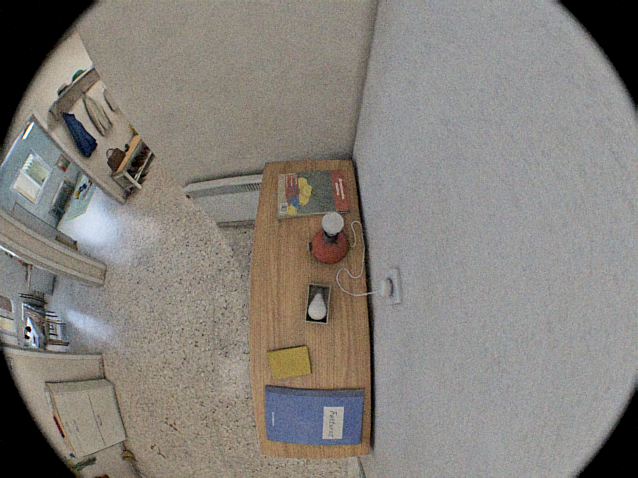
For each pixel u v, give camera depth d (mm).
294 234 717
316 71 502
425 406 237
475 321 172
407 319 362
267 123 717
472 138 159
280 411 492
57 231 1041
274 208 752
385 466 314
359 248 706
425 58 187
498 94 98
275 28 322
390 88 350
